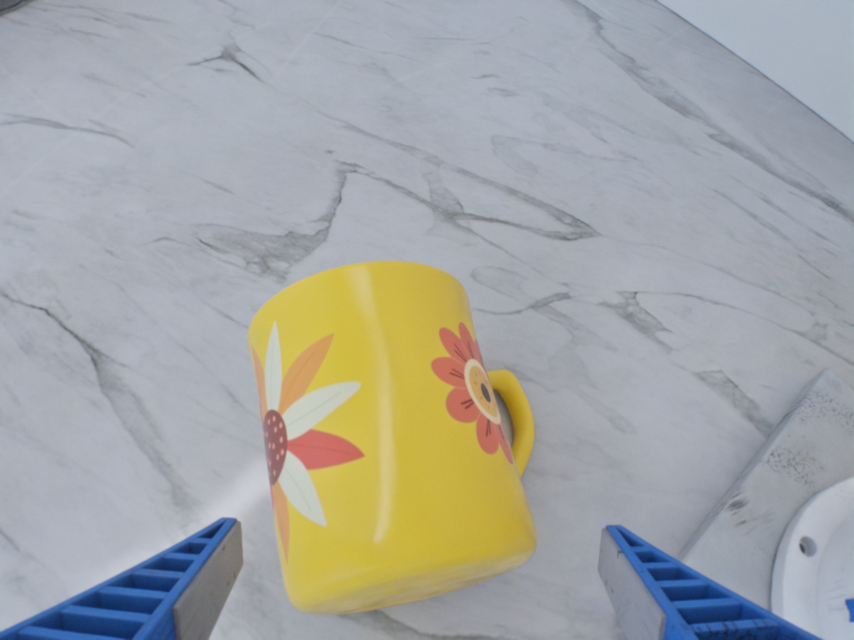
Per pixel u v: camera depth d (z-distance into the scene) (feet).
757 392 1.031
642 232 1.188
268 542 0.800
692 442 0.964
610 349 1.036
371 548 0.561
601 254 1.143
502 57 1.424
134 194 1.069
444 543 0.565
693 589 0.403
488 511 0.598
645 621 0.395
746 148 1.385
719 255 1.188
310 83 1.284
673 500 0.908
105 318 0.935
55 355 0.890
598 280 1.110
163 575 0.400
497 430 0.683
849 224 1.306
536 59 1.440
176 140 1.150
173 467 0.833
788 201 1.310
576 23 1.555
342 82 1.298
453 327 0.718
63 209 1.032
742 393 1.026
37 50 1.244
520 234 1.140
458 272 1.075
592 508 0.886
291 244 1.058
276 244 1.054
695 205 1.253
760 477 0.881
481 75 1.375
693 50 1.579
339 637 0.751
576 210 1.193
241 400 0.899
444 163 1.210
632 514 0.889
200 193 1.090
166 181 1.094
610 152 1.299
